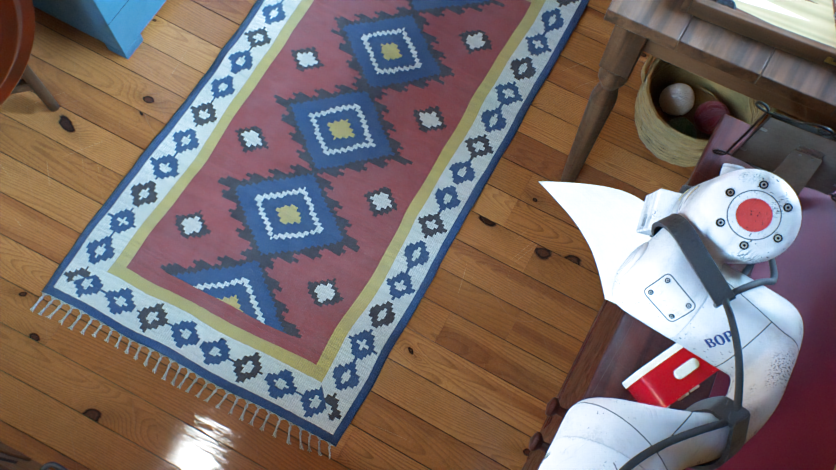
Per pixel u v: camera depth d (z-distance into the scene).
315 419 1.952
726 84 1.559
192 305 2.040
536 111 2.249
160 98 2.238
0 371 1.985
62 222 2.113
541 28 2.332
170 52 2.286
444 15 2.341
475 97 2.254
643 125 2.124
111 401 1.964
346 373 1.990
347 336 2.021
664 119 2.237
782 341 0.666
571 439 0.605
